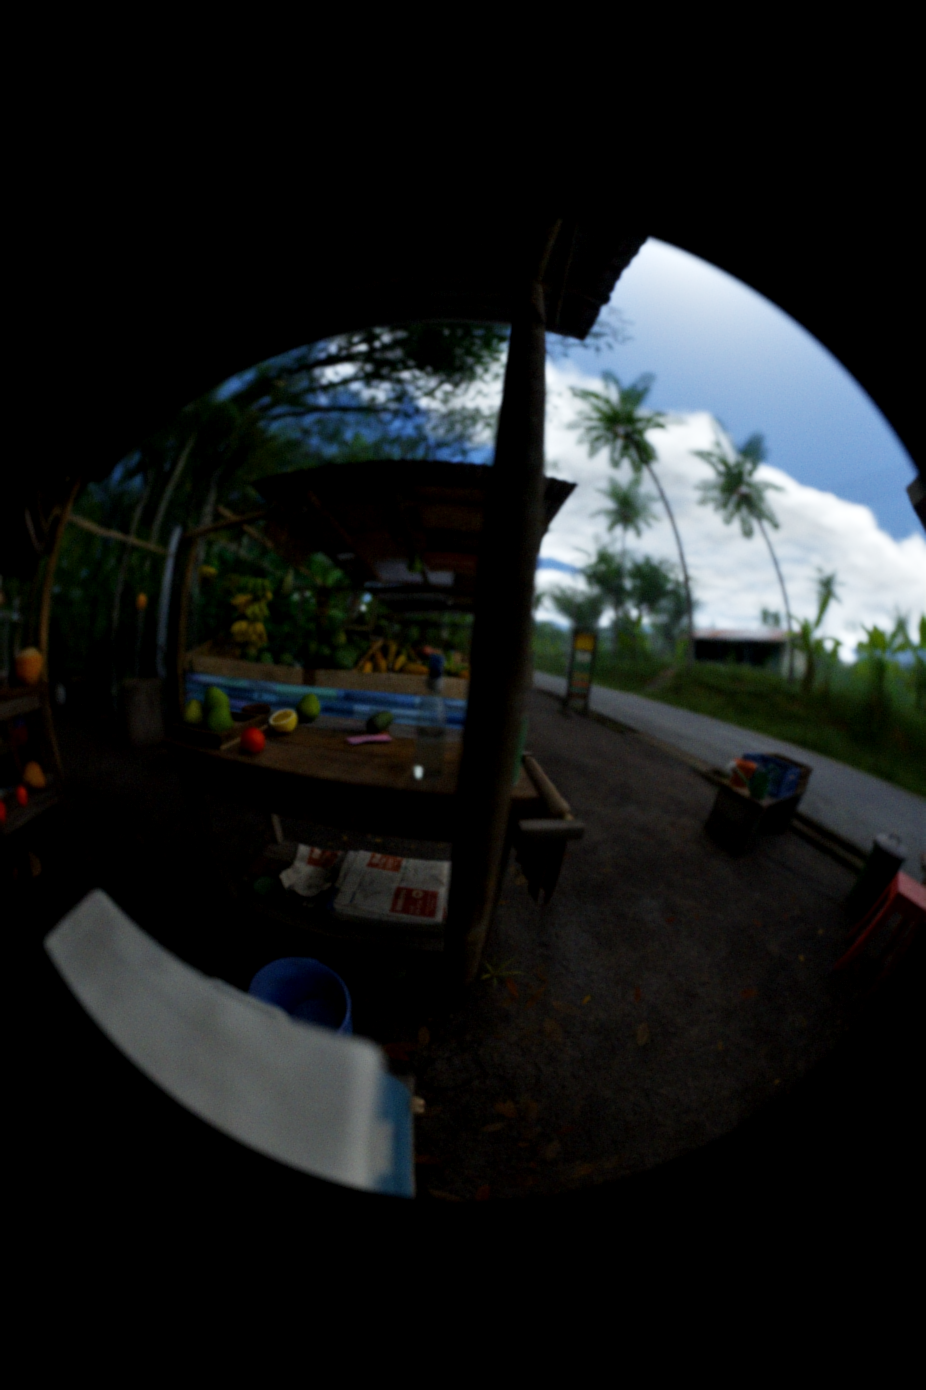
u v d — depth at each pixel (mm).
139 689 1332
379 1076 73
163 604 1800
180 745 401
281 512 1516
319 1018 364
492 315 339
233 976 360
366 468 1345
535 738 3613
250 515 1491
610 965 646
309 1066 56
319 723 746
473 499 1715
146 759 1242
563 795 2053
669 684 12514
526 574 312
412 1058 318
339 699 1861
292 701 1821
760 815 1086
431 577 3752
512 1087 241
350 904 619
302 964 423
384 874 772
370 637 2715
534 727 4220
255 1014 79
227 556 2628
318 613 2620
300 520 1790
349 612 3494
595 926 845
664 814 1744
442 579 3815
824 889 526
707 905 826
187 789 440
